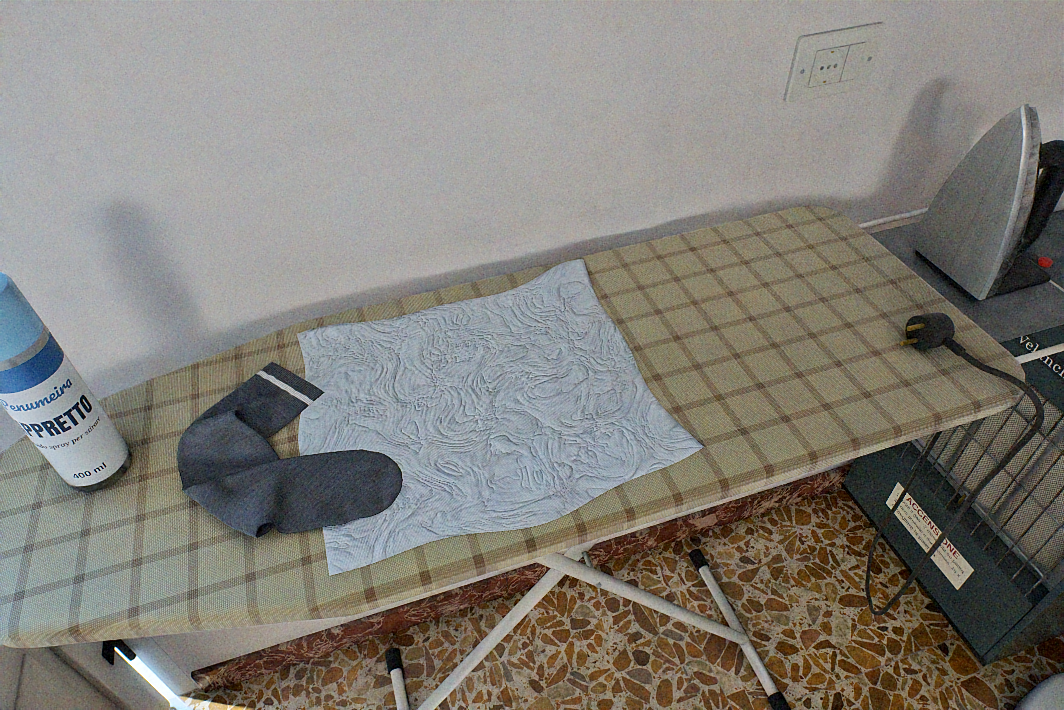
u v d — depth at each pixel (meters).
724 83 0.830
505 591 1.469
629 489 0.621
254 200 0.746
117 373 0.836
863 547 1.534
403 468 0.646
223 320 0.833
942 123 0.982
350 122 0.722
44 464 0.666
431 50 0.700
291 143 0.718
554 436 0.666
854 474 1.525
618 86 0.789
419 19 0.677
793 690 1.330
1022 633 1.210
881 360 0.721
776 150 0.922
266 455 0.661
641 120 0.828
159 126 0.668
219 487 0.624
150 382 0.738
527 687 1.352
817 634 1.403
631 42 0.759
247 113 0.685
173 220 0.733
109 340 0.803
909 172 1.027
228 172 0.718
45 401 0.563
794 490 1.574
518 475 0.636
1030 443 1.125
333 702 1.346
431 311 0.801
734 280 0.820
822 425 0.664
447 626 1.444
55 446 0.593
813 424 0.665
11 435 0.848
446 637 1.428
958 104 0.968
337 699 1.350
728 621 1.410
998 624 1.234
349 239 0.813
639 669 1.368
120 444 0.645
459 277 0.899
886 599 1.449
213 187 0.723
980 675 1.337
